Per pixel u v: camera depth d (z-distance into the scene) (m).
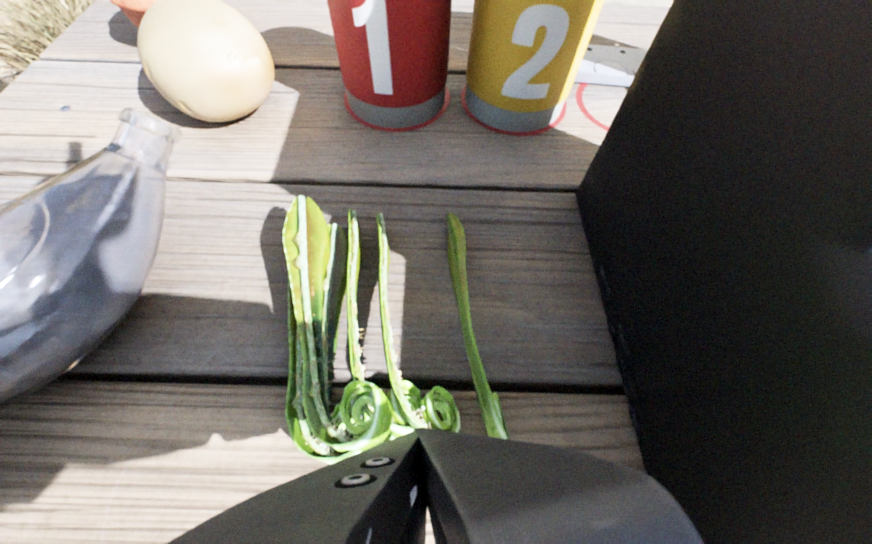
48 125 0.256
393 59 0.217
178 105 0.228
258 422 0.161
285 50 0.310
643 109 0.156
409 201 0.227
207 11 0.221
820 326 0.084
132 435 0.157
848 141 0.079
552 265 0.205
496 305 0.192
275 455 0.154
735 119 0.108
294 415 0.154
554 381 0.173
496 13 0.205
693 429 0.125
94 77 0.285
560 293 0.196
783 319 0.093
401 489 0.060
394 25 0.201
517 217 0.223
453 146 0.254
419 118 0.260
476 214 0.223
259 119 0.264
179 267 0.200
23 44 1.398
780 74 0.094
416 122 0.261
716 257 0.115
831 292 0.082
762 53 0.100
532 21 0.198
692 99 0.127
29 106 0.265
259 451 0.155
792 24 0.091
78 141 0.248
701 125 0.122
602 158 0.194
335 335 0.181
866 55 0.076
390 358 0.154
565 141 0.259
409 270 0.202
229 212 0.220
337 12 0.207
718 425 0.114
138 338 0.179
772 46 0.097
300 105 0.273
